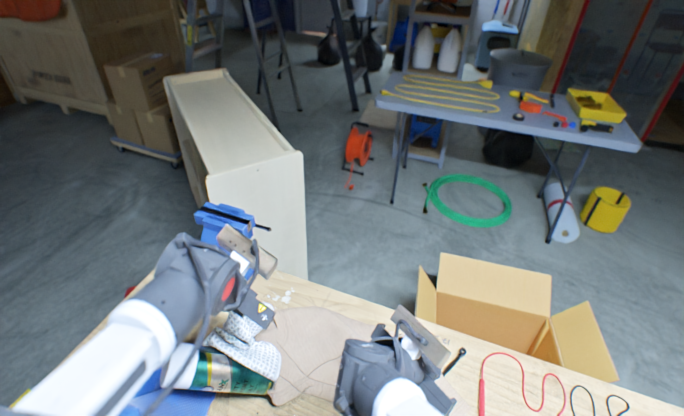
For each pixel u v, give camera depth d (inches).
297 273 70.24
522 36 210.39
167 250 13.52
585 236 92.50
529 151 116.12
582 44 200.11
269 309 18.91
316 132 136.76
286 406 24.05
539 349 59.31
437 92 90.49
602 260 85.74
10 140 126.35
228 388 22.19
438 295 61.91
